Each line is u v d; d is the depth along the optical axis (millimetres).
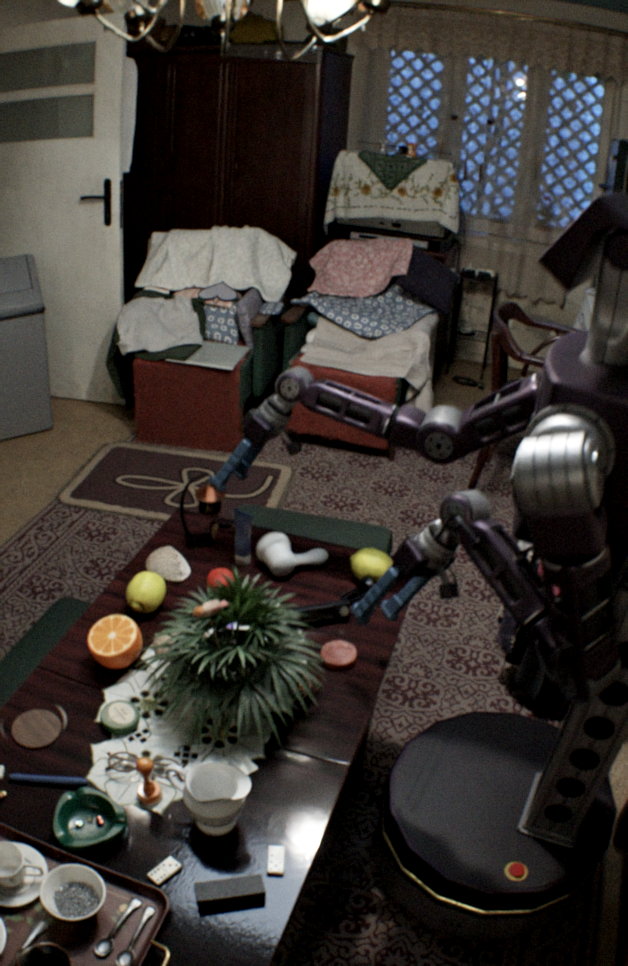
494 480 3242
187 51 3597
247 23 3744
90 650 1252
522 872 1280
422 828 1391
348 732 1196
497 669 2191
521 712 2031
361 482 3154
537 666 1960
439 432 1372
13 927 805
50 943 724
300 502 2983
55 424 3496
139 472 3105
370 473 3227
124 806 1025
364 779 1806
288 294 4171
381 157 3613
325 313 3319
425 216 3718
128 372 3334
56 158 3118
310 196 3853
